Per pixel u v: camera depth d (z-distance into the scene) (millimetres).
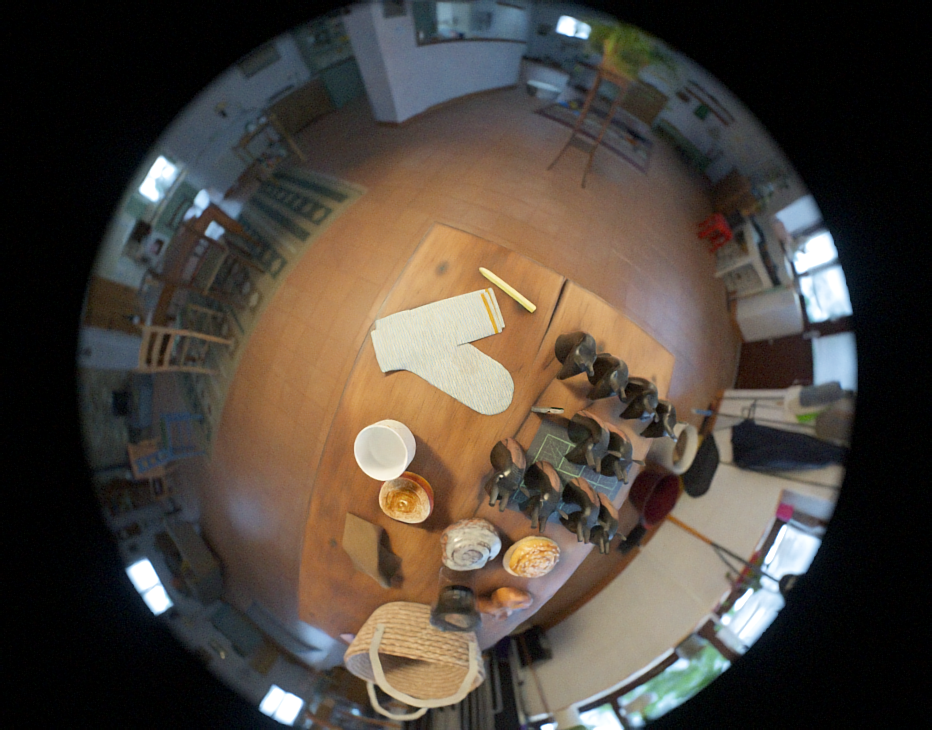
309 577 335
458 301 355
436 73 720
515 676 556
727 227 780
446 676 229
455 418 354
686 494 976
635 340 360
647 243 1179
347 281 1155
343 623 327
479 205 1176
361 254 1162
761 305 709
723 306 1171
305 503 1102
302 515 1098
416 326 349
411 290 360
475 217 1172
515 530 346
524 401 354
